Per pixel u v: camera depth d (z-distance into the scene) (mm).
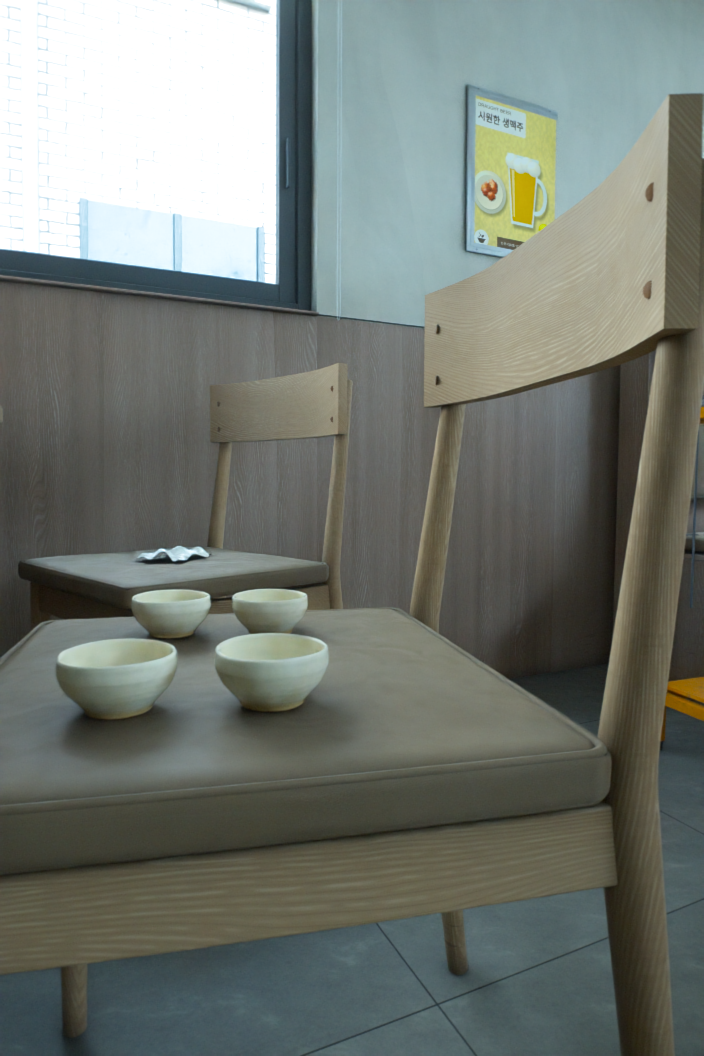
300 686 379
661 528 367
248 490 1600
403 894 348
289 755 337
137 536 1497
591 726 1589
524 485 1953
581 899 924
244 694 378
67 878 309
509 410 1913
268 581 1059
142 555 1164
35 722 376
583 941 838
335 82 1627
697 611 1794
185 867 321
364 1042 683
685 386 366
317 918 338
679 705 1378
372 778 325
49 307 1391
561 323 511
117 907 315
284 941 838
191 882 322
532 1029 700
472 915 890
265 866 330
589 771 349
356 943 835
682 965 793
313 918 338
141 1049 671
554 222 519
